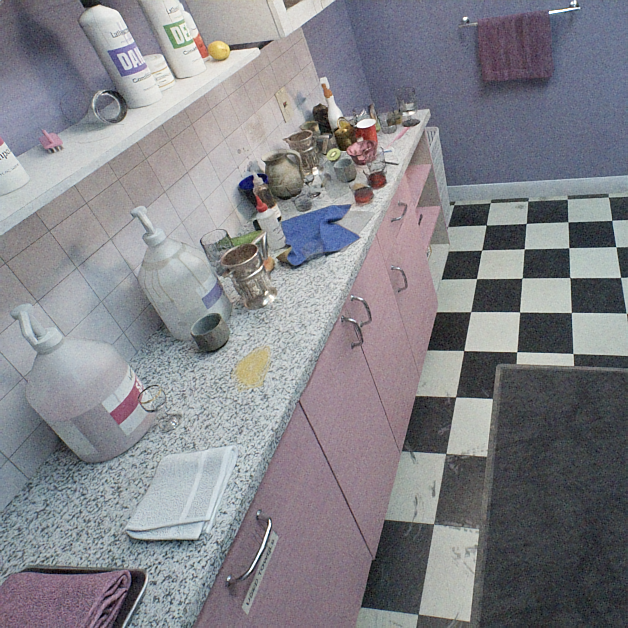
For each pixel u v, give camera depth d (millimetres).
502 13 2749
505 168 3256
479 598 1620
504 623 1562
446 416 2132
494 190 3342
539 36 2684
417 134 2269
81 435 1115
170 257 1336
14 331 1147
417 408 2187
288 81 2228
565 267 2730
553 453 1929
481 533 1762
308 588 1296
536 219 3119
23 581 923
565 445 1946
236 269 1404
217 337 1352
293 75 2270
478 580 1658
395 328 1936
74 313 1271
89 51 1357
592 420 2006
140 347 1443
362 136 2195
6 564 1026
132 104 1324
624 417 1996
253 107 1977
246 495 1048
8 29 1180
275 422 1161
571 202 3201
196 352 1387
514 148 3168
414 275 2187
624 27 2690
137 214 1281
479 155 3236
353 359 1578
